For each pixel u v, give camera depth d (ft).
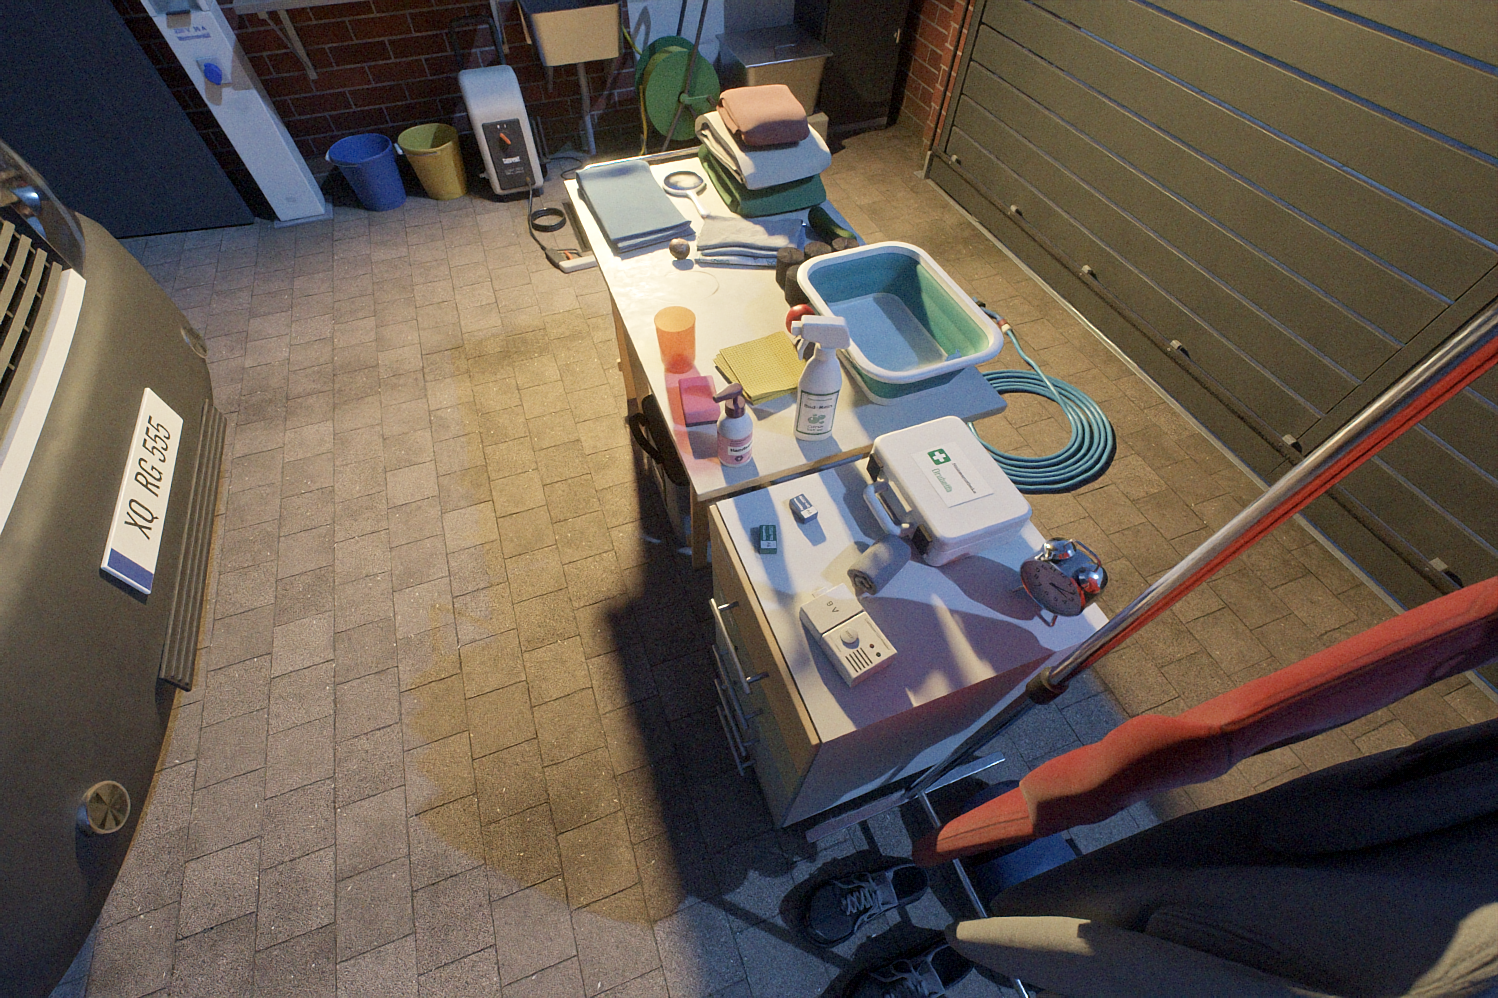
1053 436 7.049
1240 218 6.102
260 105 8.382
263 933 4.352
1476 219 4.611
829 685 2.692
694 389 3.672
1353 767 2.020
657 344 4.085
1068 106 7.519
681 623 5.716
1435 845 1.156
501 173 9.512
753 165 4.695
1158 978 1.211
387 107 9.534
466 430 7.101
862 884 4.255
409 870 4.575
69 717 3.359
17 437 3.610
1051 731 5.154
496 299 8.508
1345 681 0.963
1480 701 5.296
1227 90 5.888
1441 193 4.744
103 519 3.900
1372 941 0.938
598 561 6.098
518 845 4.668
